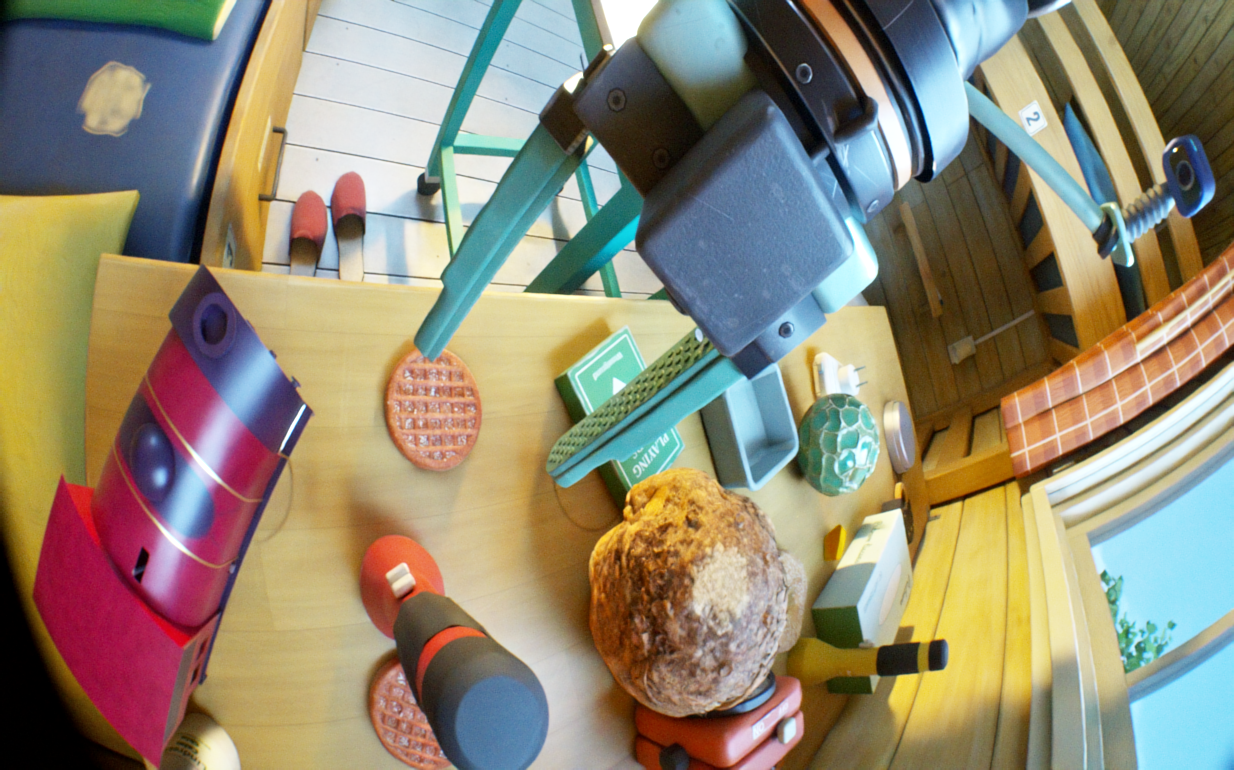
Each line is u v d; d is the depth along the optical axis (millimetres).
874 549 432
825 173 82
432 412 197
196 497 57
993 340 1418
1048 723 141
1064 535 393
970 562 522
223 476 69
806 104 75
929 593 513
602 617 173
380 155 906
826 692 345
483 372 234
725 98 86
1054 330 1069
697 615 157
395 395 184
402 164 954
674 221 76
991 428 1150
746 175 71
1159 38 597
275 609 100
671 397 136
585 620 219
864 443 381
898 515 486
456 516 192
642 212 86
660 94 87
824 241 75
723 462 338
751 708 182
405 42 1047
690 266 79
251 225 487
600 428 151
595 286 1320
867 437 384
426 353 138
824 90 73
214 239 310
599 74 86
